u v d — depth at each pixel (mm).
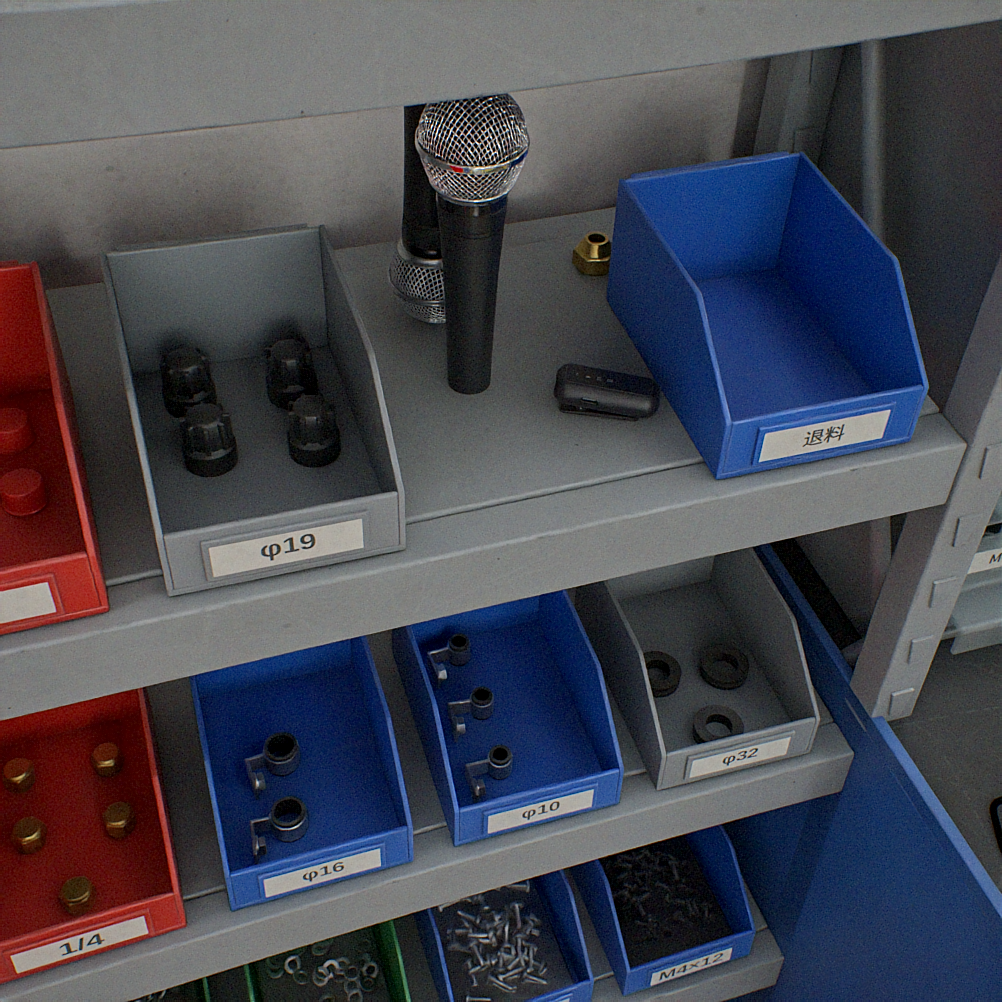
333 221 809
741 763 841
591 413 681
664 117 836
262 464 641
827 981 987
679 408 679
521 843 810
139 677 600
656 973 1009
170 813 814
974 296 705
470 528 625
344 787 825
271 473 637
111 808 794
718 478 651
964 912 784
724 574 932
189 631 591
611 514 635
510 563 630
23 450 640
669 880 1076
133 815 793
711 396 637
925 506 707
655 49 469
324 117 762
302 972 1011
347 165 787
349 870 776
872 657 820
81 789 819
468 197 600
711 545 671
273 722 857
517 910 1038
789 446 647
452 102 582
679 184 712
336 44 431
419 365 706
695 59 477
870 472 672
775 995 1089
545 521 630
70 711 836
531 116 805
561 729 862
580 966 1010
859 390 699
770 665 887
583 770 841
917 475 686
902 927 859
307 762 837
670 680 883
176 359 648
